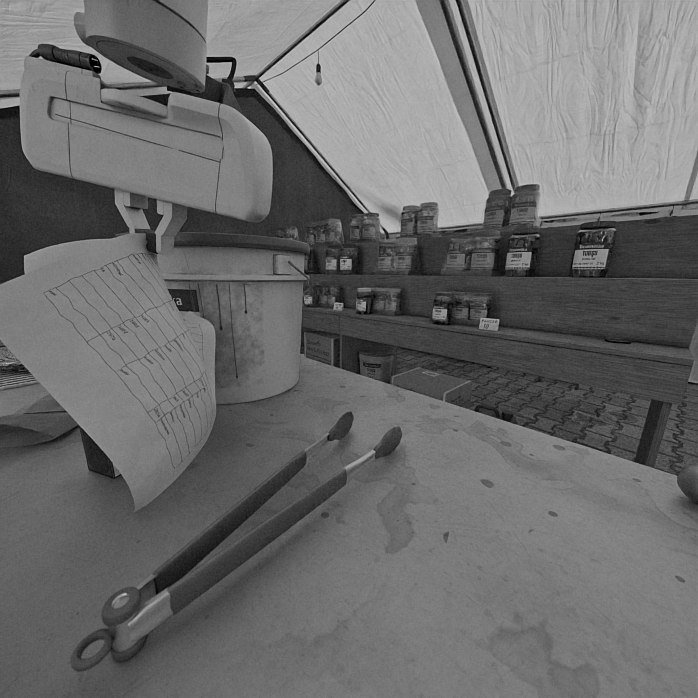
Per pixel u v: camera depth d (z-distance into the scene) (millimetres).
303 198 3830
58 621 169
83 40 228
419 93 2678
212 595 184
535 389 2742
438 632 166
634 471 307
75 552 211
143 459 231
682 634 167
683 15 1692
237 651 157
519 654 157
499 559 210
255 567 202
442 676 148
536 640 163
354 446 345
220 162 234
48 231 2318
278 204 3618
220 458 320
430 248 2022
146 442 232
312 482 285
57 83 228
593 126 2401
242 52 2492
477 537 227
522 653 157
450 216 4069
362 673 149
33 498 260
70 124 237
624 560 210
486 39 2173
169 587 164
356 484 283
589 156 2647
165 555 209
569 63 2111
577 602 183
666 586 193
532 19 1979
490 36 2149
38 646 158
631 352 1070
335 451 335
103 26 197
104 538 222
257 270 411
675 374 1005
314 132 3542
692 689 145
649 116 2179
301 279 467
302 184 3777
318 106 3167
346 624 169
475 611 177
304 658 154
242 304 413
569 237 1496
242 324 420
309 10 2232
